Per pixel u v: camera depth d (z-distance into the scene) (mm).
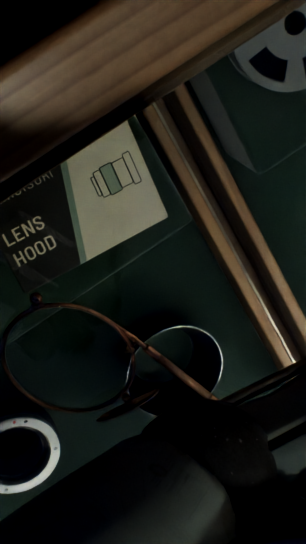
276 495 132
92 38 211
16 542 111
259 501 128
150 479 119
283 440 133
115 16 210
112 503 115
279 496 134
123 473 120
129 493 117
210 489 121
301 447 134
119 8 210
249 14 221
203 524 117
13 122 212
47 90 212
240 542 120
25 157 216
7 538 113
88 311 236
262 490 128
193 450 127
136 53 216
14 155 215
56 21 214
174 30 216
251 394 144
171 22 215
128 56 215
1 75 207
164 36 216
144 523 113
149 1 212
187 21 217
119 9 210
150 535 112
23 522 115
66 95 214
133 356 246
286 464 132
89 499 116
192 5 216
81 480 121
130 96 220
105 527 112
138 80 218
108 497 116
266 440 132
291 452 133
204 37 220
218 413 131
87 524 112
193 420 130
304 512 185
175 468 122
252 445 129
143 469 121
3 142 213
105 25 210
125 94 219
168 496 117
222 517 120
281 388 145
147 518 114
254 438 130
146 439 128
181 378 254
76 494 117
